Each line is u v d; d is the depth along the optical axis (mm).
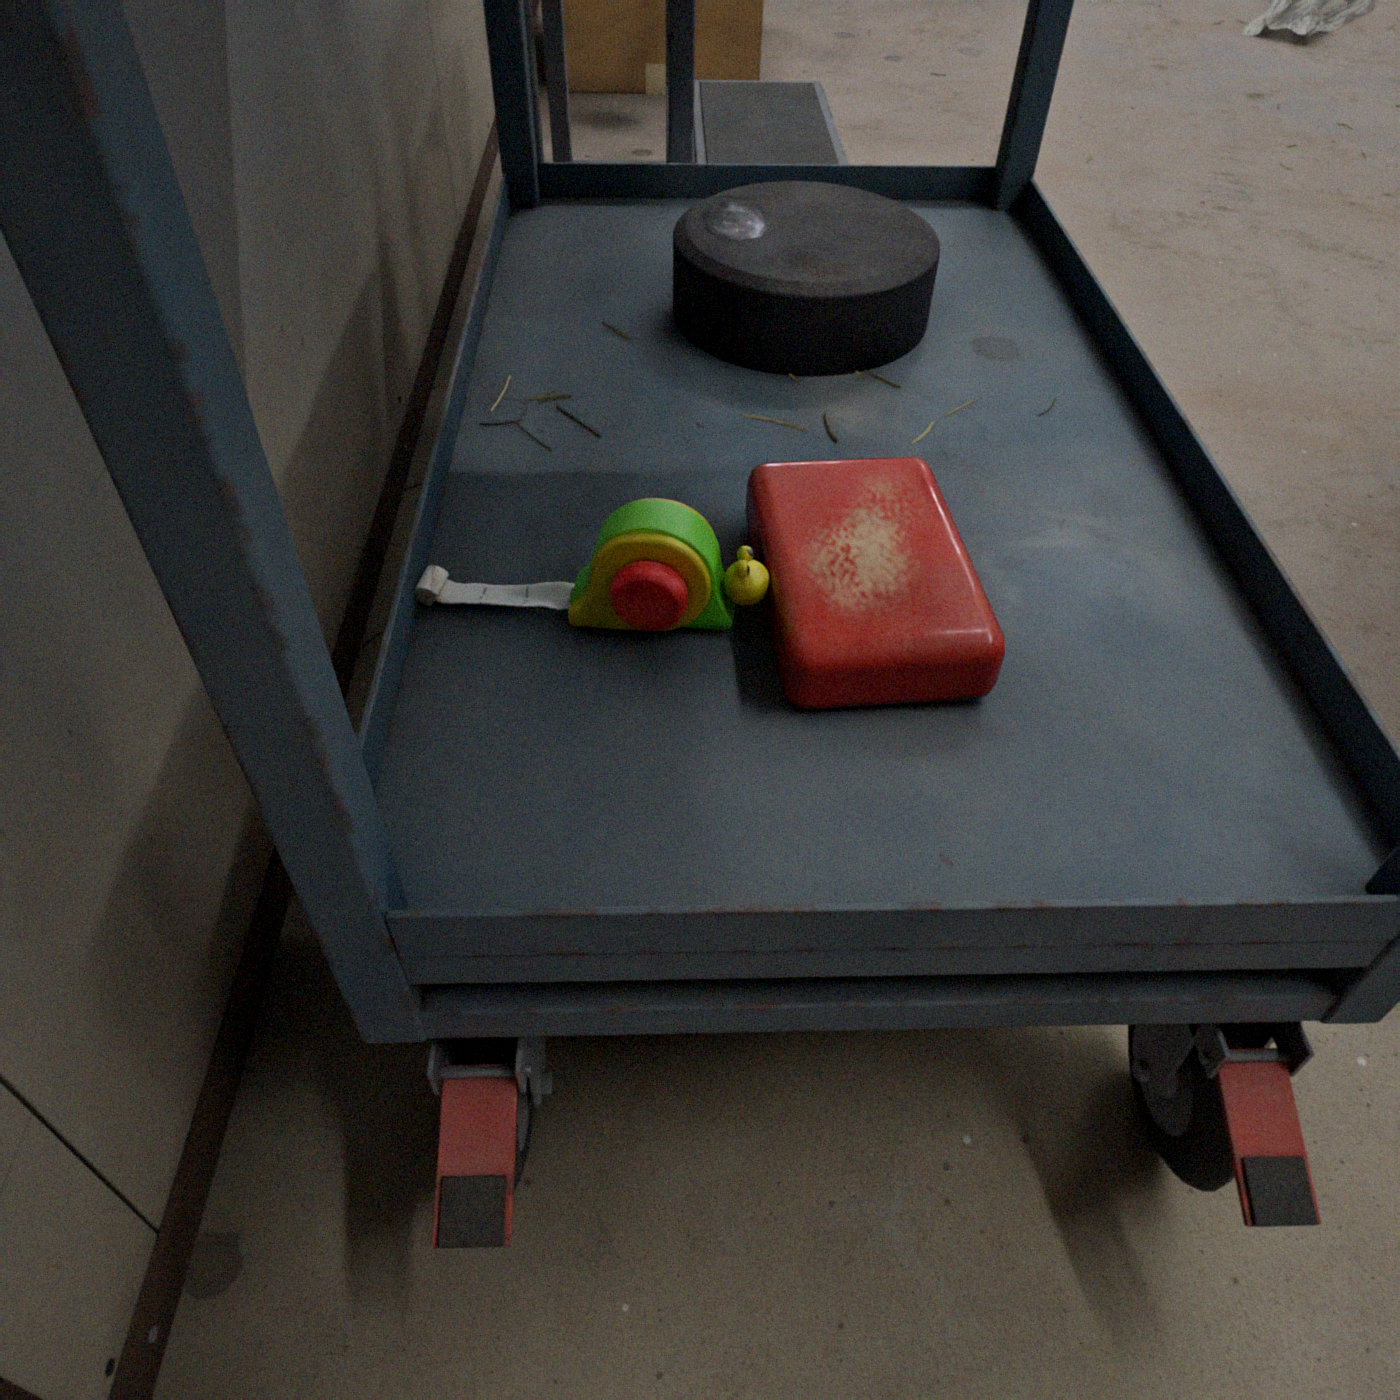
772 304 742
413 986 469
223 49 644
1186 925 443
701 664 566
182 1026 578
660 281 878
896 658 517
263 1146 624
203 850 606
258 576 296
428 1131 632
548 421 728
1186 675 567
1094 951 458
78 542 479
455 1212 494
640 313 839
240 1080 651
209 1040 611
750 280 742
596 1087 652
